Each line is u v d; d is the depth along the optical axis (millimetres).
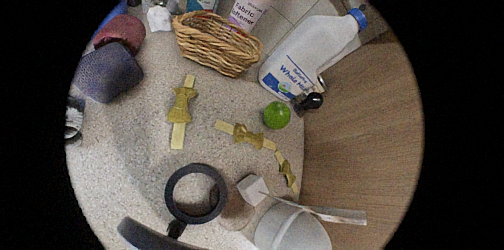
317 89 228
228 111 161
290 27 196
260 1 111
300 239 76
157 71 112
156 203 78
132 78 76
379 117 98
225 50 114
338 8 95
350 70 172
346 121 166
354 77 160
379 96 101
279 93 227
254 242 118
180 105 114
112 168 59
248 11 133
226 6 173
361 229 63
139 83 94
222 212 113
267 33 235
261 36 249
